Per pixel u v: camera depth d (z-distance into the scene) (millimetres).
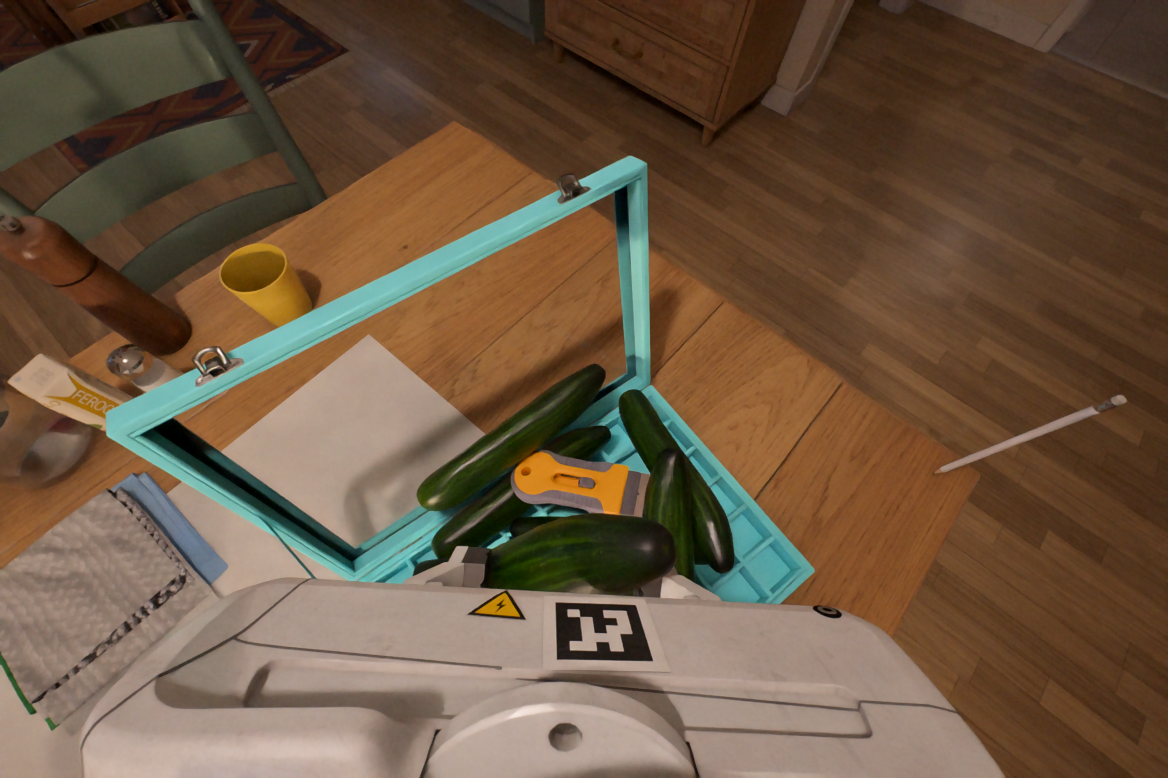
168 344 533
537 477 410
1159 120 1985
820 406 539
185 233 776
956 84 2052
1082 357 1473
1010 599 1167
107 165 662
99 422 459
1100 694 1085
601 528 176
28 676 392
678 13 1538
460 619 134
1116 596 1177
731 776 91
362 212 644
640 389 507
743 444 517
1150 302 1573
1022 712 1066
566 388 411
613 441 508
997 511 1259
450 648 122
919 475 507
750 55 1560
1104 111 2000
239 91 1895
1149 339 1509
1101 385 1432
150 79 641
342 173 1724
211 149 731
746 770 92
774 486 498
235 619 125
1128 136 1935
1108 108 2010
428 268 281
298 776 80
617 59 1798
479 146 706
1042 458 1327
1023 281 1596
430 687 112
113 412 240
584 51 1878
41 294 1467
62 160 1713
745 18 1413
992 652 1116
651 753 90
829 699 117
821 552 471
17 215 616
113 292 465
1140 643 1133
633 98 1952
